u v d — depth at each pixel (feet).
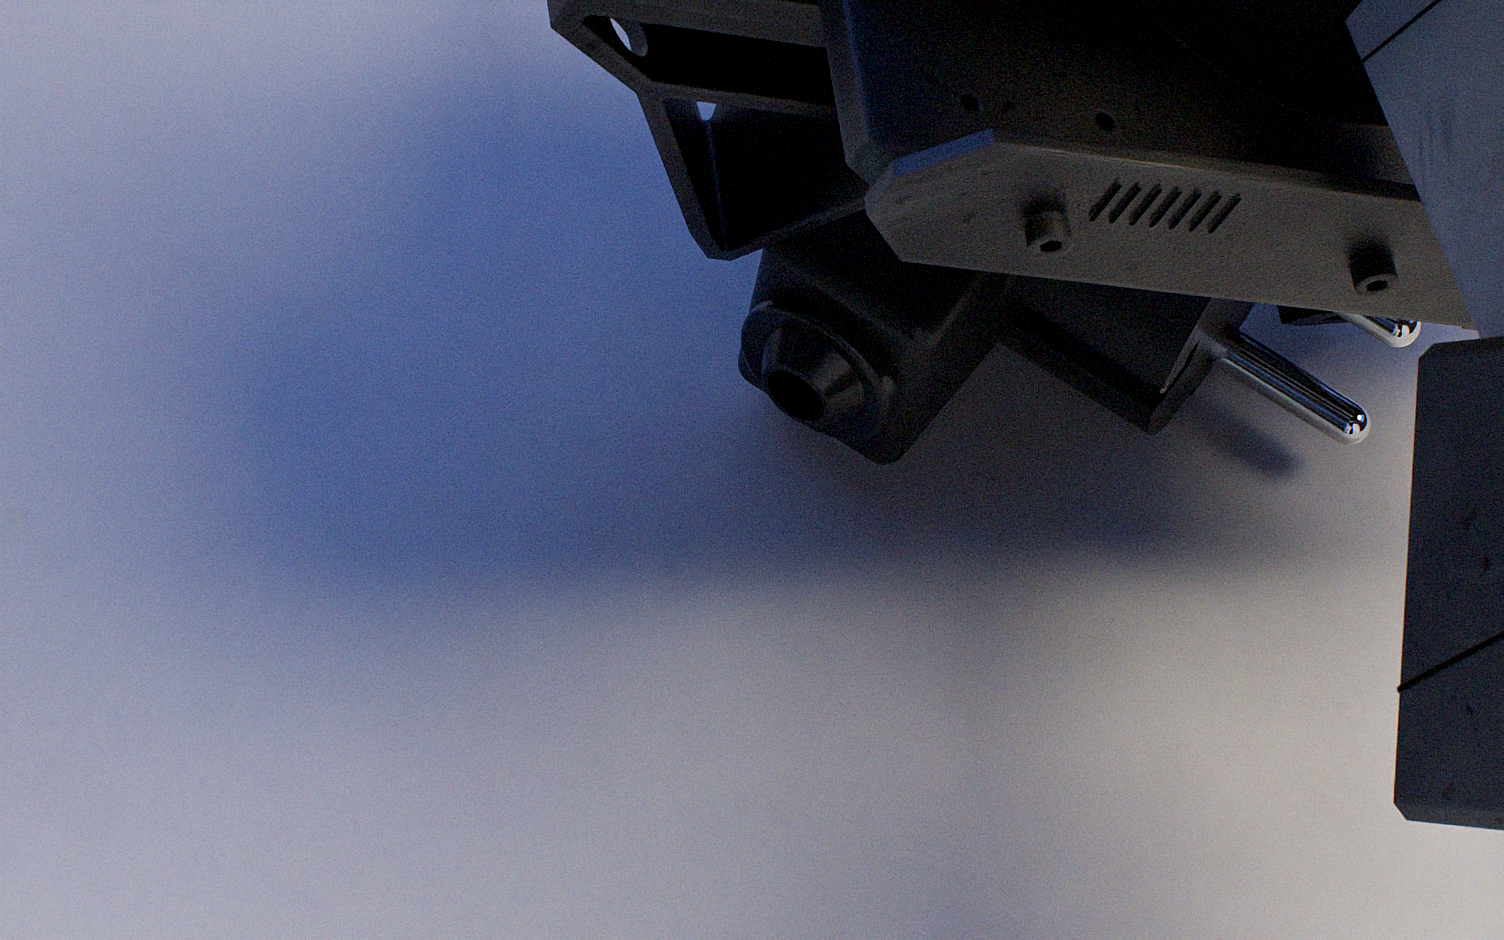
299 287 1.447
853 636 1.397
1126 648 1.412
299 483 1.398
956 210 1.147
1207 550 1.442
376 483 1.403
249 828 1.315
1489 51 1.090
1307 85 1.211
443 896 1.312
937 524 1.430
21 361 1.409
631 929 1.315
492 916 1.310
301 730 1.340
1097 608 1.420
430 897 1.311
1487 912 1.371
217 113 1.489
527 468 1.417
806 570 1.410
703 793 1.350
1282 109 1.219
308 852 1.313
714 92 1.259
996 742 1.380
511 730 1.353
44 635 1.346
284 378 1.423
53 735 1.324
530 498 1.409
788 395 1.389
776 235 1.337
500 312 1.455
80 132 1.473
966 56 1.172
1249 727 1.400
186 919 1.292
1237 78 1.216
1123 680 1.404
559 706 1.361
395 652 1.363
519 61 1.527
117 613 1.355
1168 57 1.209
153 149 1.474
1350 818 1.385
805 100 1.272
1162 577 1.432
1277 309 1.514
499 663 1.367
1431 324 1.521
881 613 1.404
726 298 1.475
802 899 1.332
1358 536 1.457
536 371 1.442
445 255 1.466
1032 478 1.449
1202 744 1.393
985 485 1.444
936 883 1.344
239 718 1.339
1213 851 1.368
